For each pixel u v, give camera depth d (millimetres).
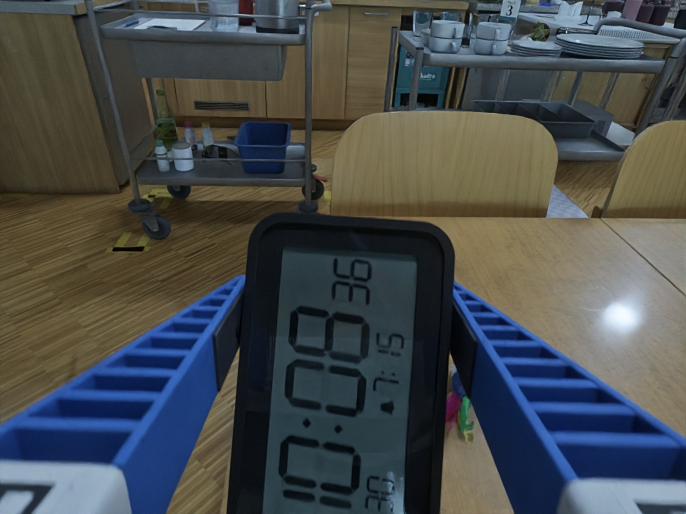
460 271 627
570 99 1888
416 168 822
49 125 2118
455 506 356
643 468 85
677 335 535
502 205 856
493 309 143
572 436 85
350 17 2858
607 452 84
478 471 381
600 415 92
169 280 1748
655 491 72
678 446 83
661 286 617
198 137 3098
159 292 1684
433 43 1378
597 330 536
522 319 547
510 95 3166
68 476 73
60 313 1567
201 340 120
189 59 1560
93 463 88
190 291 1696
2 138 2142
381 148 791
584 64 1353
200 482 1089
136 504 81
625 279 627
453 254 147
